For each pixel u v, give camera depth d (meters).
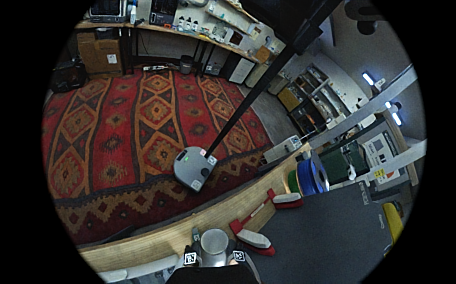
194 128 1.168
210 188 0.912
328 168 0.741
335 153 0.711
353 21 0.454
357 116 0.450
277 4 0.115
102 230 0.274
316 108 2.264
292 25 0.117
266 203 0.296
